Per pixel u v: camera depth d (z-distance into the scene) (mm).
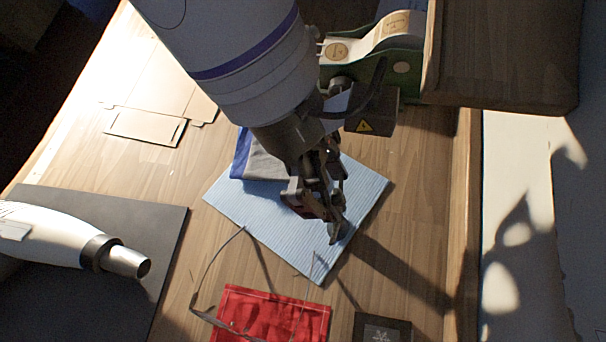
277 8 208
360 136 543
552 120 253
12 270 471
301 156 306
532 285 279
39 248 444
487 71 244
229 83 225
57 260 446
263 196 515
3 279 470
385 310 438
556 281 252
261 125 266
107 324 460
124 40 680
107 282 483
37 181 565
